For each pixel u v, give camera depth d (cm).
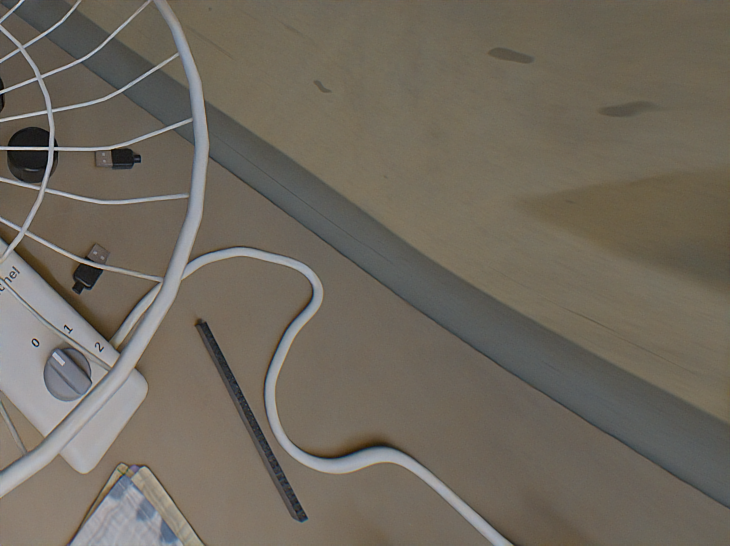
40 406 26.9
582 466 31.0
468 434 30.9
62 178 38.1
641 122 20.8
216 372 31.6
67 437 15.8
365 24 24.2
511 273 28.0
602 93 20.6
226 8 29.5
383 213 31.1
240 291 34.3
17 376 27.6
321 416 30.6
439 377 32.1
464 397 31.7
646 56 19.5
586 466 31.0
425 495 29.3
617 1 18.9
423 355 32.7
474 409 31.5
